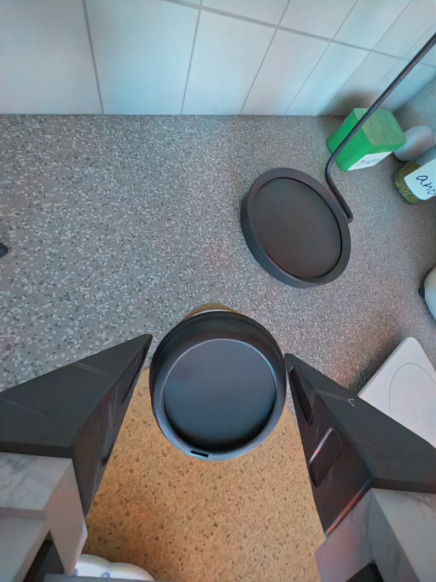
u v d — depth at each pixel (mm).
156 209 235
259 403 89
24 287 176
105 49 188
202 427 86
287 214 286
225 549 181
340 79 340
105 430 62
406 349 306
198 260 239
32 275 180
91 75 201
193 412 86
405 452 55
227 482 194
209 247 248
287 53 262
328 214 318
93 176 219
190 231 244
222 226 262
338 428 62
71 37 173
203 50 221
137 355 83
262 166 314
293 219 288
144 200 233
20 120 206
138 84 225
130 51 197
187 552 171
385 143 346
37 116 212
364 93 398
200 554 174
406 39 320
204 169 273
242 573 181
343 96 381
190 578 168
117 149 236
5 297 170
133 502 166
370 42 298
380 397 266
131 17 177
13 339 165
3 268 174
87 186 214
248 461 205
